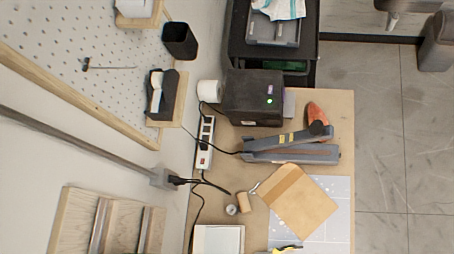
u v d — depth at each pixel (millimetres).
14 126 445
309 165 1174
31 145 475
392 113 2213
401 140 2162
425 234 2000
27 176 470
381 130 2179
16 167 451
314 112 1151
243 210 1088
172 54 880
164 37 838
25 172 466
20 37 424
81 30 539
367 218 2021
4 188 434
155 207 851
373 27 2191
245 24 1407
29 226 477
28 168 471
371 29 2213
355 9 2025
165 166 941
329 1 1966
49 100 505
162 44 840
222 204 1132
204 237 1053
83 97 546
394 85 2271
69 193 534
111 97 633
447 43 1922
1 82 422
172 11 940
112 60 628
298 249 1094
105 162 654
